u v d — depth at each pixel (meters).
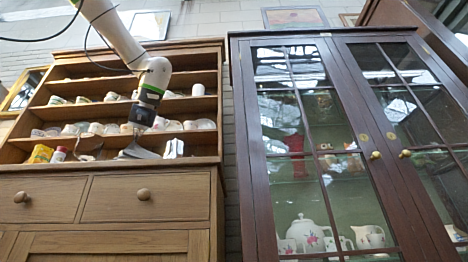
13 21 2.283
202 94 1.270
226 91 1.488
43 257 0.554
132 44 0.794
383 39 0.902
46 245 0.564
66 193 0.647
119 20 0.749
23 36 2.074
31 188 0.660
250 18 2.014
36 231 0.604
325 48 0.878
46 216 0.609
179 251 0.547
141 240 0.565
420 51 0.849
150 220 0.593
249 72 0.812
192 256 0.539
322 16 1.907
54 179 0.675
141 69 0.809
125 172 0.679
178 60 1.564
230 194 1.085
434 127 0.642
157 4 2.275
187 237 0.565
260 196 0.550
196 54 1.444
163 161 0.673
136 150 0.763
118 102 1.232
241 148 0.631
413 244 0.468
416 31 0.995
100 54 1.483
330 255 0.468
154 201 0.623
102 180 0.667
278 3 2.163
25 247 0.563
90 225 0.591
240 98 0.740
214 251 0.544
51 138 1.110
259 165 0.598
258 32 0.942
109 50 1.492
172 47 1.469
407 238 0.475
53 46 1.931
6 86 1.646
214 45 1.463
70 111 1.283
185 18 2.069
